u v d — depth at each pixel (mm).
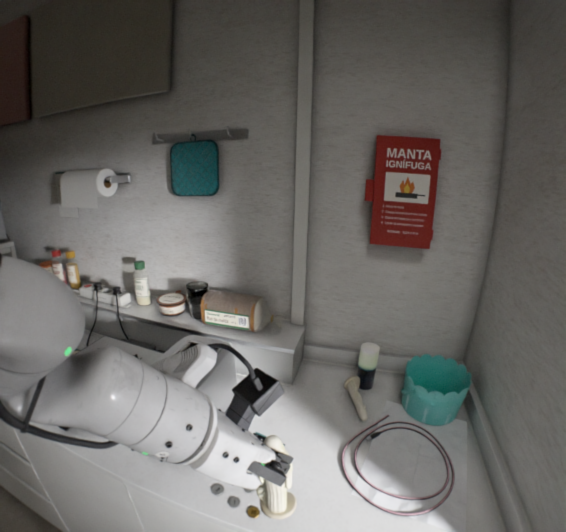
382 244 826
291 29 801
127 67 935
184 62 912
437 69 725
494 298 728
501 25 645
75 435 626
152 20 868
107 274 1232
